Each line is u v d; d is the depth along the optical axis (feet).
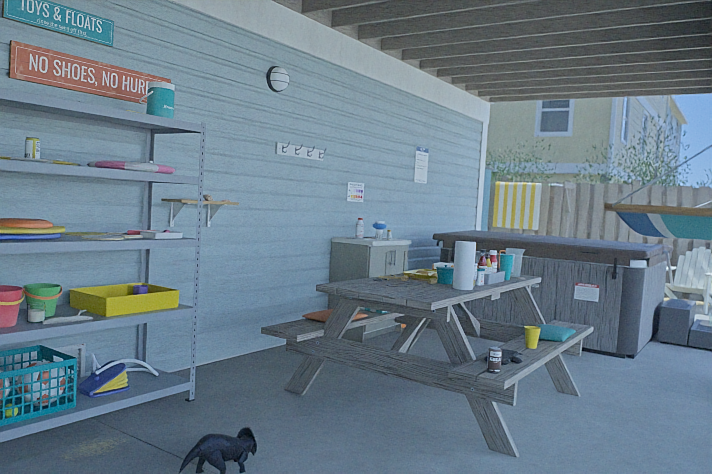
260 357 14.889
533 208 31.670
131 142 11.848
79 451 8.890
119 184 11.683
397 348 11.193
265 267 15.414
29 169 8.492
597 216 32.185
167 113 10.893
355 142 18.435
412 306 9.779
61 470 8.246
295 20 15.462
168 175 10.542
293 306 16.499
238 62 14.030
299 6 15.466
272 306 15.770
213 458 8.186
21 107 9.765
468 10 15.771
